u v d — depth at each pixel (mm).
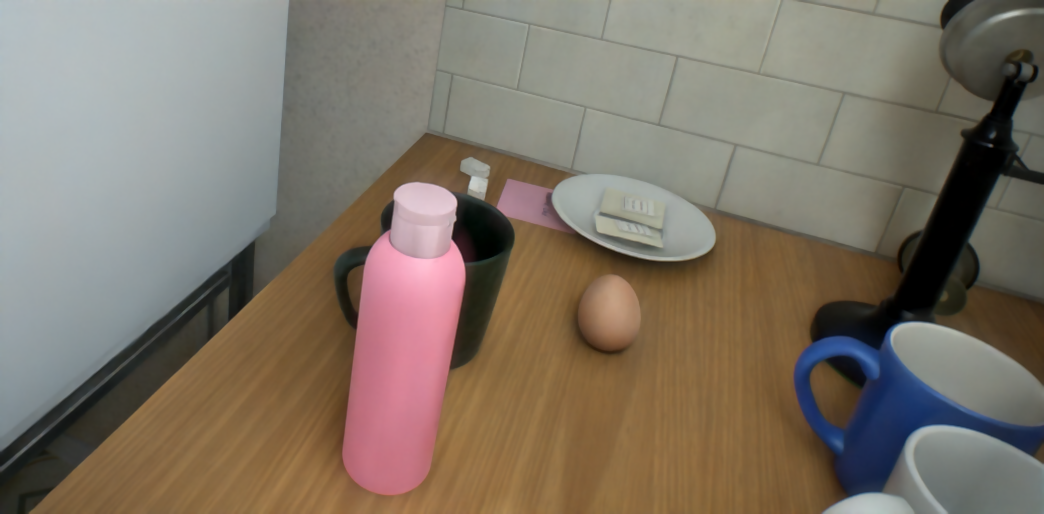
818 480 396
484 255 477
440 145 769
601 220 627
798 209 666
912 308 476
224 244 617
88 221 447
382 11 786
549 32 712
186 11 489
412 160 726
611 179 697
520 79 740
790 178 661
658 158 706
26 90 377
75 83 409
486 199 667
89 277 461
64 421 495
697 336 509
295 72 856
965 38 434
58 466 1304
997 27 422
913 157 615
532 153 758
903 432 353
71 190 427
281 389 416
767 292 573
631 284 562
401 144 826
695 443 413
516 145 763
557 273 565
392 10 781
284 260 953
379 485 353
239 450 372
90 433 1267
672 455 402
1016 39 422
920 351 397
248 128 607
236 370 425
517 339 483
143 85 466
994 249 609
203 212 572
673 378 464
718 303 551
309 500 349
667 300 547
